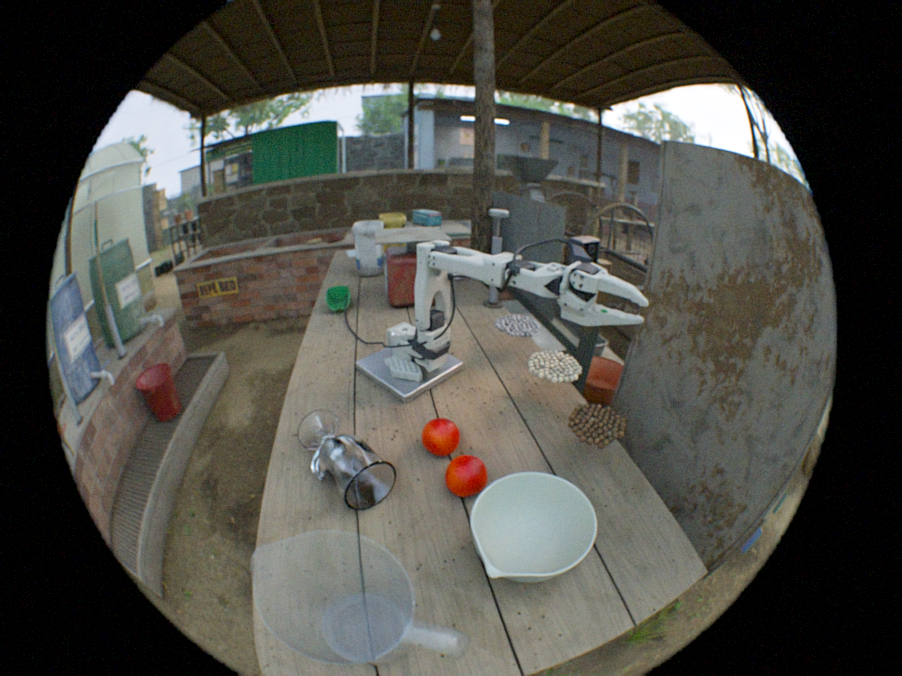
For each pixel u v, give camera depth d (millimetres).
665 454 529
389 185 3262
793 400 234
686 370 483
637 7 860
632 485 400
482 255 470
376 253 1160
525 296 1163
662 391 548
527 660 196
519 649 212
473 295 1044
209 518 1009
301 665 171
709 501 388
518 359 716
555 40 1893
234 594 729
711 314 416
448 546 341
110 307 1021
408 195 3346
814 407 176
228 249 2953
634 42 1497
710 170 352
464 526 367
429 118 5100
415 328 650
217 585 732
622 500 379
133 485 881
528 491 361
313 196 3137
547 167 1369
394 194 3311
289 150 3072
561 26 1600
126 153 1988
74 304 691
